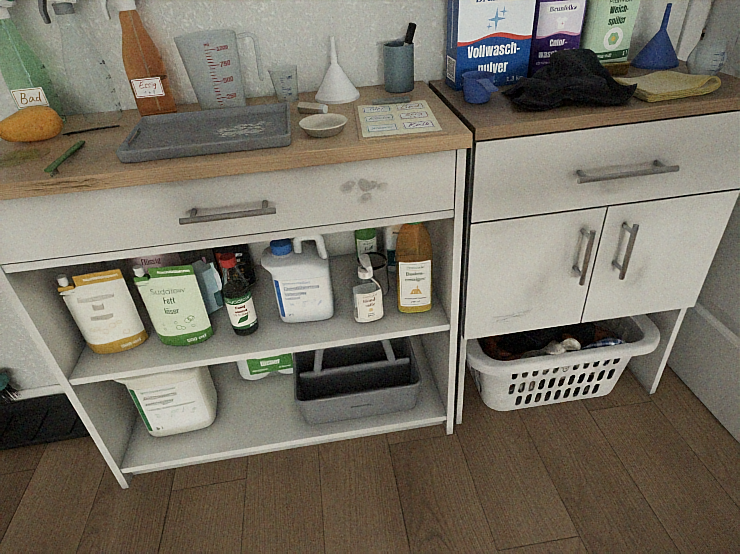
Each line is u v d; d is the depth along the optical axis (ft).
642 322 4.506
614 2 3.512
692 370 4.727
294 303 3.822
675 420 4.549
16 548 3.964
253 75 3.772
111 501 4.234
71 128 3.447
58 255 3.030
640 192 3.419
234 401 4.724
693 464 4.188
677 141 3.240
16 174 2.795
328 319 3.960
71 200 2.853
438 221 3.749
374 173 3.025
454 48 3.521
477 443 4.467
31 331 3.302
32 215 2.870
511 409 4.716
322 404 4.267
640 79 3.452
